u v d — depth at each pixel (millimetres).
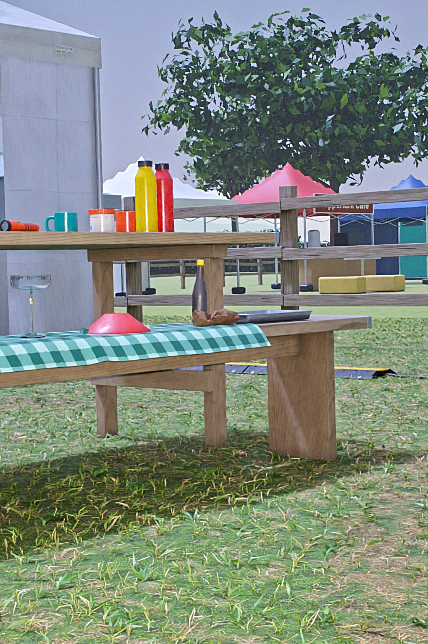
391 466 3811
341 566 2638
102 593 2454
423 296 8861
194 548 2809
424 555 2716
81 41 8610
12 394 6423
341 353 8943
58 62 8468
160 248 4507
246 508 3299
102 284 4736
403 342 9654
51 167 8473
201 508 3315
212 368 4371
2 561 2767
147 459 4196
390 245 9024
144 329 3476
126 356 3292
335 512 3194
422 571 2541
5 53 8135
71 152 8606
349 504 3316
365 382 6544
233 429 4755
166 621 2261
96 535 3012
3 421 5348
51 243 3771
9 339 3286
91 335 3306
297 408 4120
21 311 8303
